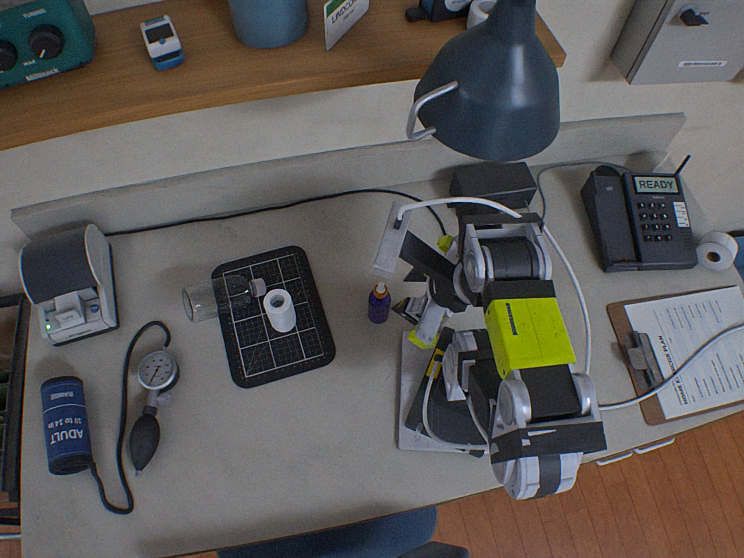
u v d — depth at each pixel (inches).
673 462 56.44
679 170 35.41
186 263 34.24
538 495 17.67
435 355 28.02
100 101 18.33
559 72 31.76
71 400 27.14
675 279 34.94
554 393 16.76
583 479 55.50
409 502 27.47
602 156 40.18
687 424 29.84
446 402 28.31
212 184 33.30
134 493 27.00
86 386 29.83
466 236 20.76
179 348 31.30
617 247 34.93
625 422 29.88
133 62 19.46
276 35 19.32
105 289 30.67
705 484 55.12
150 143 29.73
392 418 29.72
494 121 14.33
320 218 36.33
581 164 39.81
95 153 29.22
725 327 33.02
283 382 30.53
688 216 35.36
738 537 51.98
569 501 54.31
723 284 34.90
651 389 30.81
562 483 17.16
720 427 58.51
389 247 21.92
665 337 32.54
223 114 29.18
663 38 26.45
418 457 28.67
